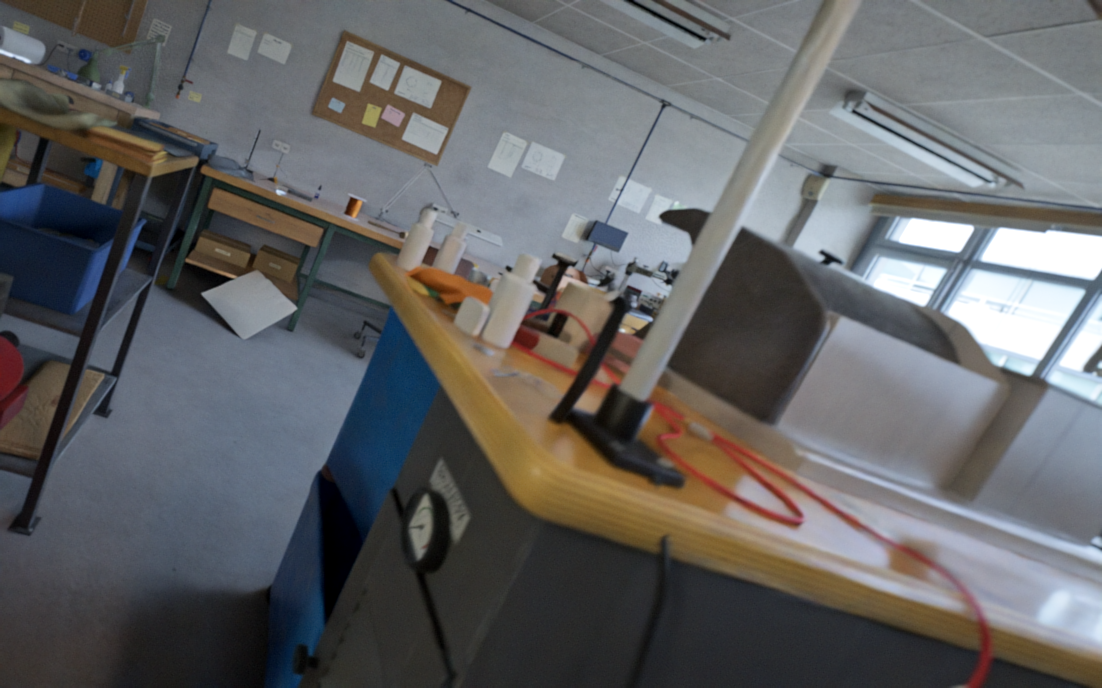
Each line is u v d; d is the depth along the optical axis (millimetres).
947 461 663
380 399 984
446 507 467
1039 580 546
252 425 1812
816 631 394
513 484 361
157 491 1341
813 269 706
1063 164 2622
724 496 414
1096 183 2674
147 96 3306
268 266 3160
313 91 3477
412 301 705
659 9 2586
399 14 3428
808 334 621
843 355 618
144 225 3194
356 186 3629
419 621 437
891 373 629
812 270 702
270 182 3128
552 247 3843
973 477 659
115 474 1341
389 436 927
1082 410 640
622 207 3828
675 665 388
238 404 1910
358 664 511
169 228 1461
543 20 3385
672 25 2609
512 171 3702
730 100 3455
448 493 478
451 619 408
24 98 1025
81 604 987
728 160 3827
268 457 1668
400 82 3501
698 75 3276
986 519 619
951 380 639
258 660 1016
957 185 3357
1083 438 649
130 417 1591
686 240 3925
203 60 3380
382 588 519
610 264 3910
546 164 3713
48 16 3230
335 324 3311
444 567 443
